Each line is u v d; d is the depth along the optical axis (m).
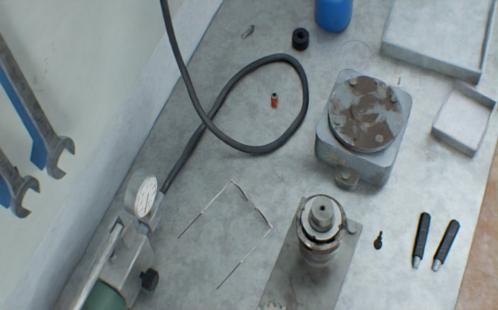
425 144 1.115
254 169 1.111
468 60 1.195
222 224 1.063
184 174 1.114
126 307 1.003
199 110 1.080
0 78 0.701
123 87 0.980
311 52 1.229
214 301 1.000
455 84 1.157
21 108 0.753
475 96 1.145
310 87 1.189
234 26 1.273
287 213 1.066
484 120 1.128
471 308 1.866
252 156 1.124
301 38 1.241
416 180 1.082
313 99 1.175
